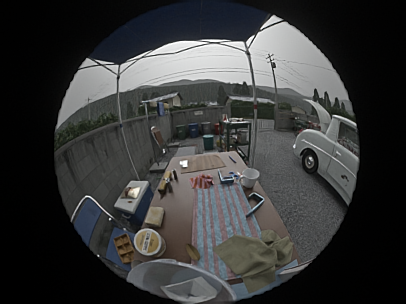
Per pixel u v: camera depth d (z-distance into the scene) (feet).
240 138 5.565
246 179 1.518
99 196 1.997
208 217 1.176
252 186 1.565
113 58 1.319
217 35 1.922
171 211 1.293
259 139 11.116
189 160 2.770
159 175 6.149
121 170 3.833
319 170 3.061
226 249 0.712
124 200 2.565
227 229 0.971
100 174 2.364
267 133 13.483
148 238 0.712
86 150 1.701
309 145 3.909
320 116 2.845
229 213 1.199
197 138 13.333
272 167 5.758
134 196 2.754
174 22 0.892
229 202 1.385
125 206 2.323
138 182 3.622
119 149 3.840
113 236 0.972
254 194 1.385
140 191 3.118
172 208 1.348
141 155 5.998
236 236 0.838
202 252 0.703
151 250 0.572
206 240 0.855
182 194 1.637
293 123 14.735
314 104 3.081
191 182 1.921
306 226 1.587
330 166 2.167
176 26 1.134
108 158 2.995
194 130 13.243
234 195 1.503
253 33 1.433
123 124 4.144
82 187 1.225
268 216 1.013
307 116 11.130
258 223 0.963
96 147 2.274
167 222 1.102
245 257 0.557
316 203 2.181
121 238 1.019
